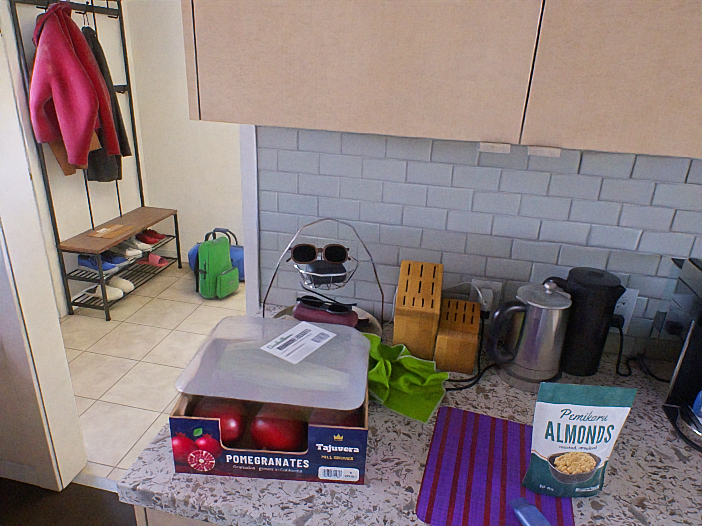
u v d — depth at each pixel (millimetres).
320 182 1182
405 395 1002
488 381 1061
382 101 775
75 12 2772
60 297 2963
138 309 3135
